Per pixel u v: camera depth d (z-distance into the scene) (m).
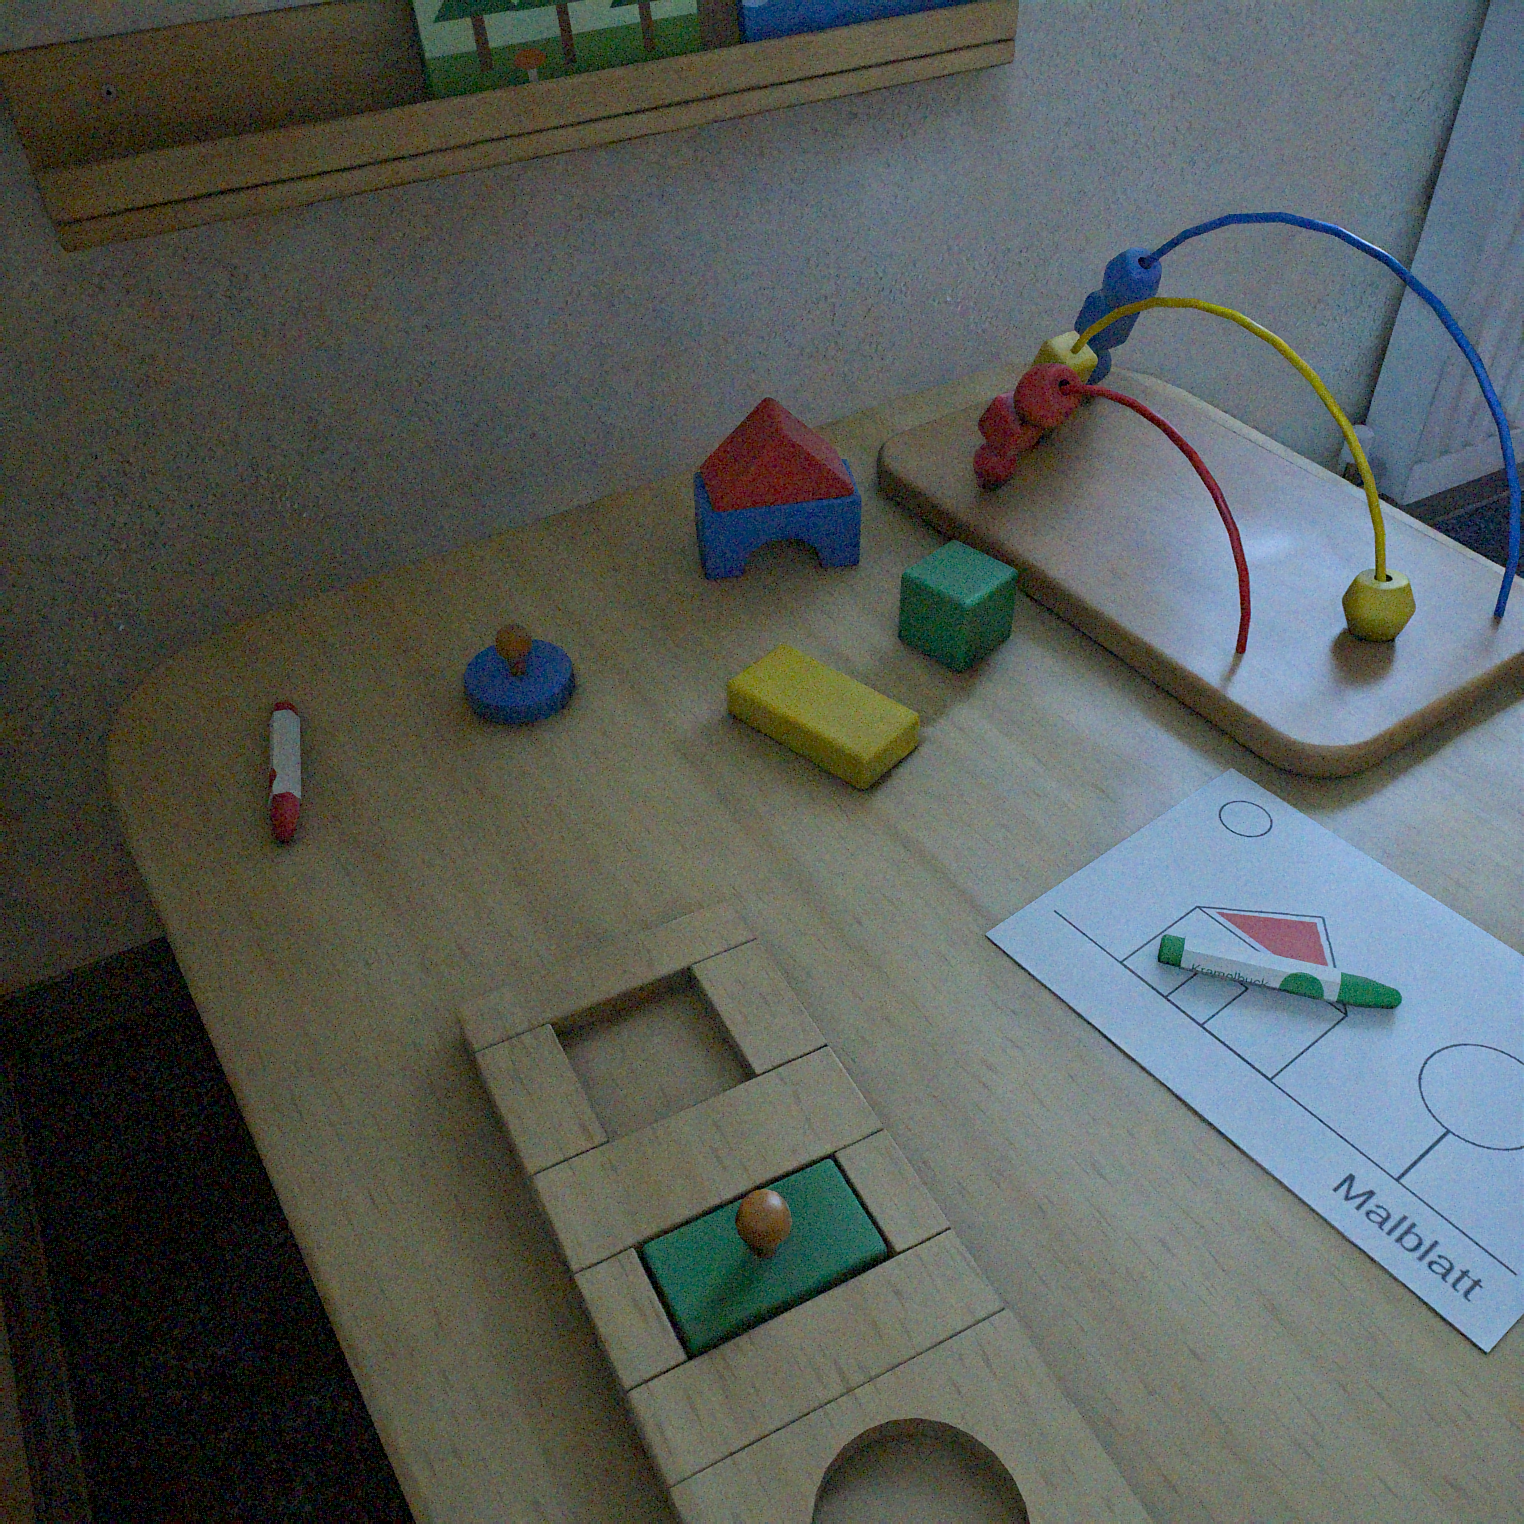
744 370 1.080
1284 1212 0.462
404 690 0.665
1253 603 0.670
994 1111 0.492
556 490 1.063
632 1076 0.498
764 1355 0.414
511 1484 0.404
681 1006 0.520
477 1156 0.482
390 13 0.809
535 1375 0.427
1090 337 0.727
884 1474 0.399
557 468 1.052
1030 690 0.658
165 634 0.981
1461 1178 0.468
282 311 0.889
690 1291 0.426
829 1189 0.451
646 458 1.085
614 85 0.828
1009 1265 0.450
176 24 0.771
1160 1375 0.424
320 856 0.587
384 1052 0.514
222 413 0.909
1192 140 1.155
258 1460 0.897
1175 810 0.597
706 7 0.892
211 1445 0.904
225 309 0.872
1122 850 0.580
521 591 0.722
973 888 0.568
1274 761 0.610
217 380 0.895
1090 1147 0.481
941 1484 0.396
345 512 0.991
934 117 1.028
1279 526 0.717
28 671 0.950
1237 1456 0.406
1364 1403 0.417
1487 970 0.532
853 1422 0.399
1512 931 0.547
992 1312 0.422
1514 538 0.636
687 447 1.097
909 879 0.572
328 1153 0.484
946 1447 0.404
